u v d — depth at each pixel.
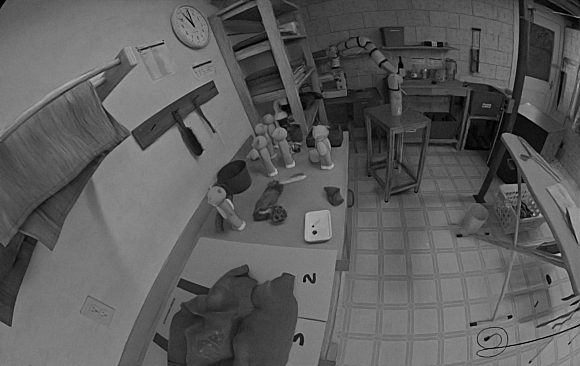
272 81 1.093
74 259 0.316
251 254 0.649
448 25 1.193
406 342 0.881
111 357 0.327
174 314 0.490
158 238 0.628
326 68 2.073
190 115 0.777
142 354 0.423
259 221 0.761
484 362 0.541
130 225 0.520
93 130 0.192
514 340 0.507
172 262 0.660
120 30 0.362
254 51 0.919
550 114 1.085
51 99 0.098
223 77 0.971
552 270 0.591
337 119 2.220
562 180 0.350
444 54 1.468
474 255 1.076
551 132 0.628
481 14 0.883
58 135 0.137
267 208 0.752
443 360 0.695
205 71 0.823
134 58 0.188
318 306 0.468
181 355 0.392
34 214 0.119
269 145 1.028
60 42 0.182
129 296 0.472
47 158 0.122
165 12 0.510
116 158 0.470
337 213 0.684
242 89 1.083
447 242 1.248
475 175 1.575
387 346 0.908
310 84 2.280
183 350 0.400
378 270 1.309
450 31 1.234
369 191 1.892
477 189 1.454
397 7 1.280
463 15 1.015
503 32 0.871
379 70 1.911
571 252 0.194
